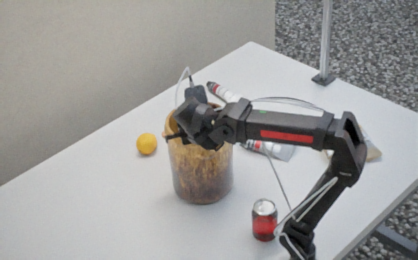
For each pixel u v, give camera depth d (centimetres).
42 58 187.3
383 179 170.3
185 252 154.2
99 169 180.8
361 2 411.4
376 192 166.6
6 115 185.5
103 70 207.6
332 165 122.0
